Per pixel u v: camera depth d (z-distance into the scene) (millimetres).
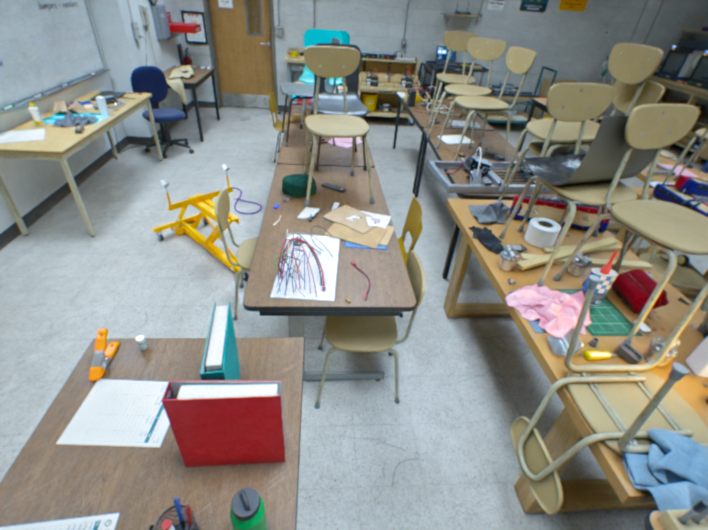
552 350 1481
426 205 4114
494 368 2358
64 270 2865
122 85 4626
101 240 3209
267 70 6468
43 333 2366
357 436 1946
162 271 2926
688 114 1515
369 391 2167
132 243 3202
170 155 4802
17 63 3160
